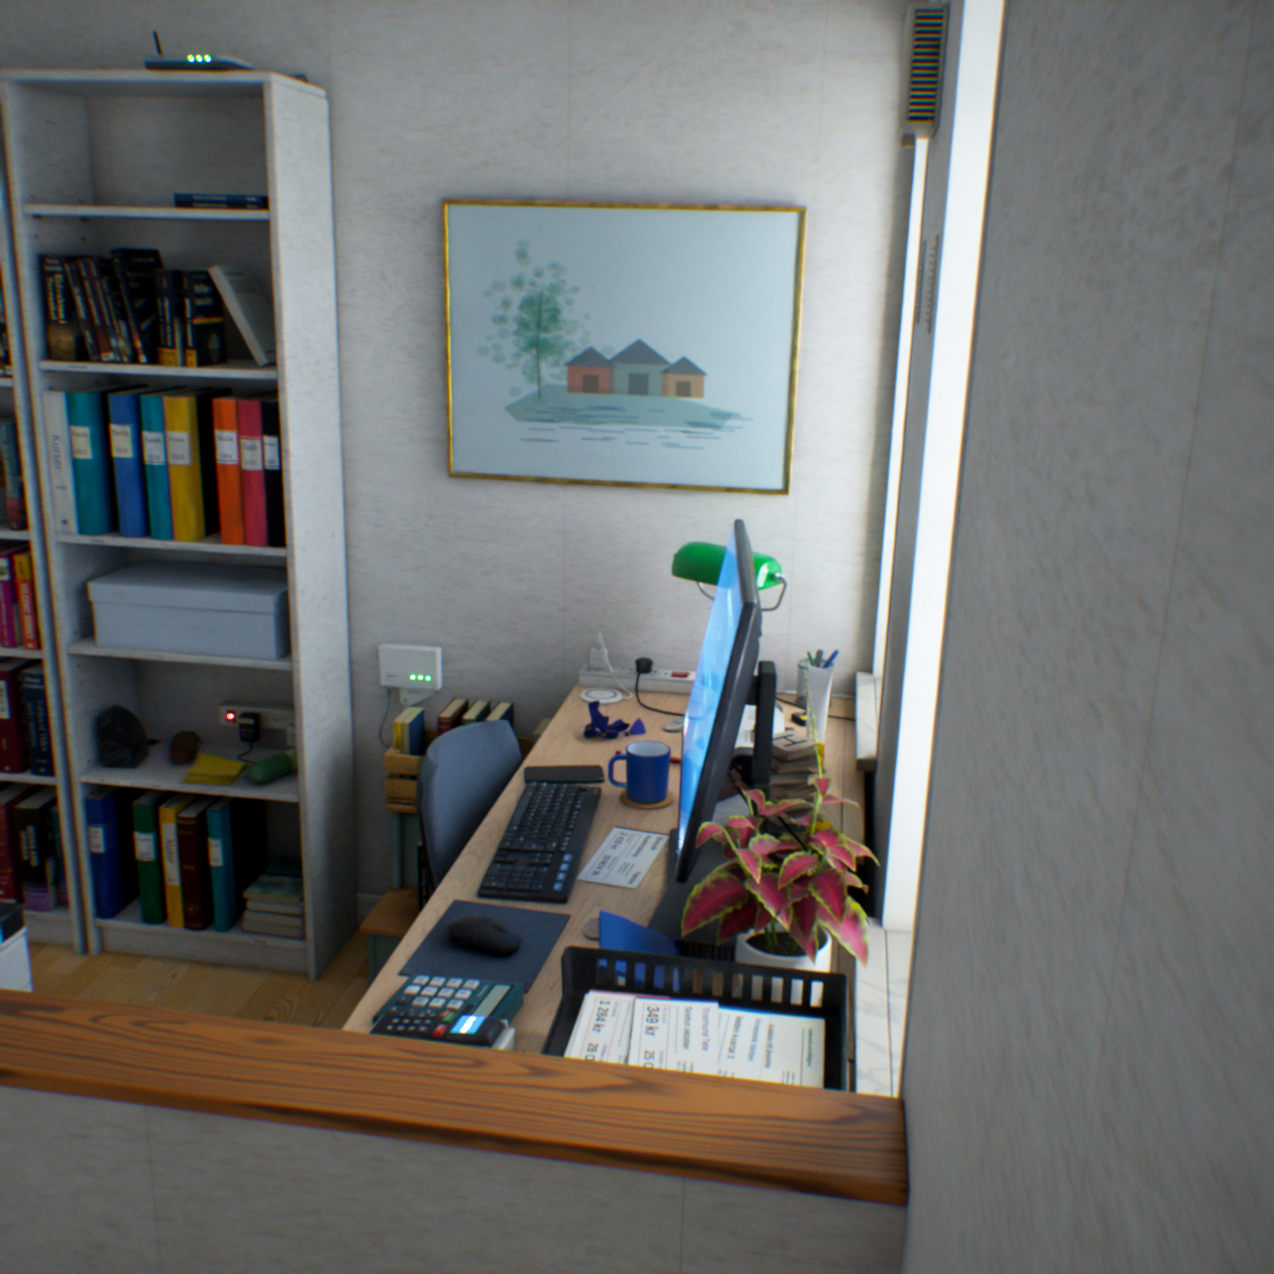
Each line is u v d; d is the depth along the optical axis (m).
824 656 2.949
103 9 2.812
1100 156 0.563
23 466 2.829
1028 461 0.716
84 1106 1.262
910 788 1.714
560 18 2.667
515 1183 1.204
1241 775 0.314
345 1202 1.242
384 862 3.283
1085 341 0.567
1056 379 0.639
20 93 2.644
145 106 2.855
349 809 3.212
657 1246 1.197
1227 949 0.316
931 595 1.639
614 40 2.662
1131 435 0.462
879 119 2.622
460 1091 1.232
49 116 2.743
